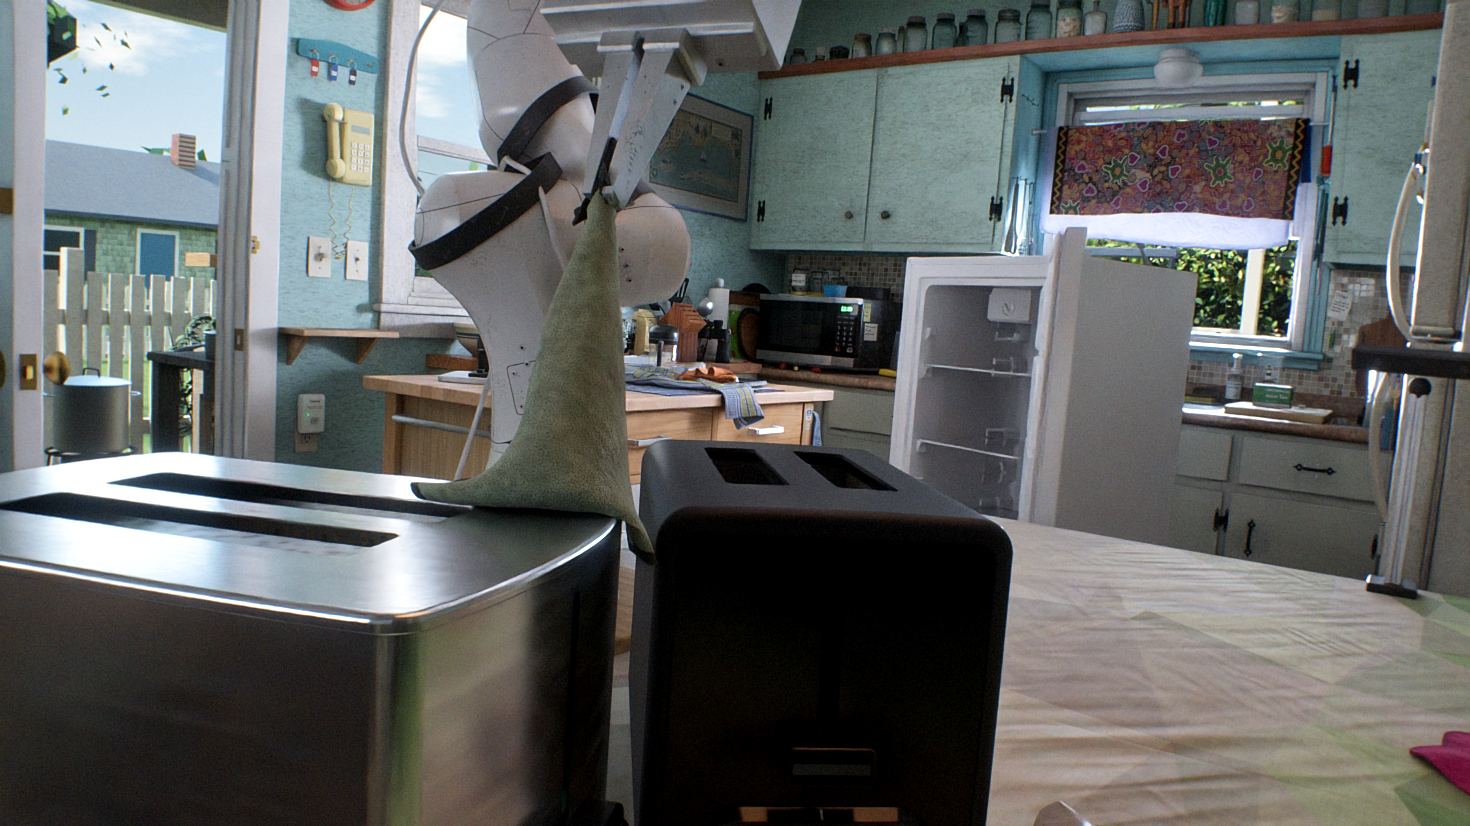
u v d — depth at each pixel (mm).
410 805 270
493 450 912
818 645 486
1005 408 2650
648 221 909
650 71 479
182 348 3197
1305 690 864
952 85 3932
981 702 501
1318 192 3479
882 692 493
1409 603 1197
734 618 479
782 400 2977
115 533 320
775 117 4415
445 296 3240
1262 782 671
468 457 2441
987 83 3850
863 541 483
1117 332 2180
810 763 474
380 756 265
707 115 4165
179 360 3048
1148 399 2281
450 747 281
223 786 275
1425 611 1161
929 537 486
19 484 380
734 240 4448
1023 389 2666
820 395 3155
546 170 868
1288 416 3083
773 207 4445
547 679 330
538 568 316
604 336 436
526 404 411
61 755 286
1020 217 3980
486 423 2396
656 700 479
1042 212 3955
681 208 4092
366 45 2891
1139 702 816
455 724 282
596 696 388
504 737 306
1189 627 1045
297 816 271
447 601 275
